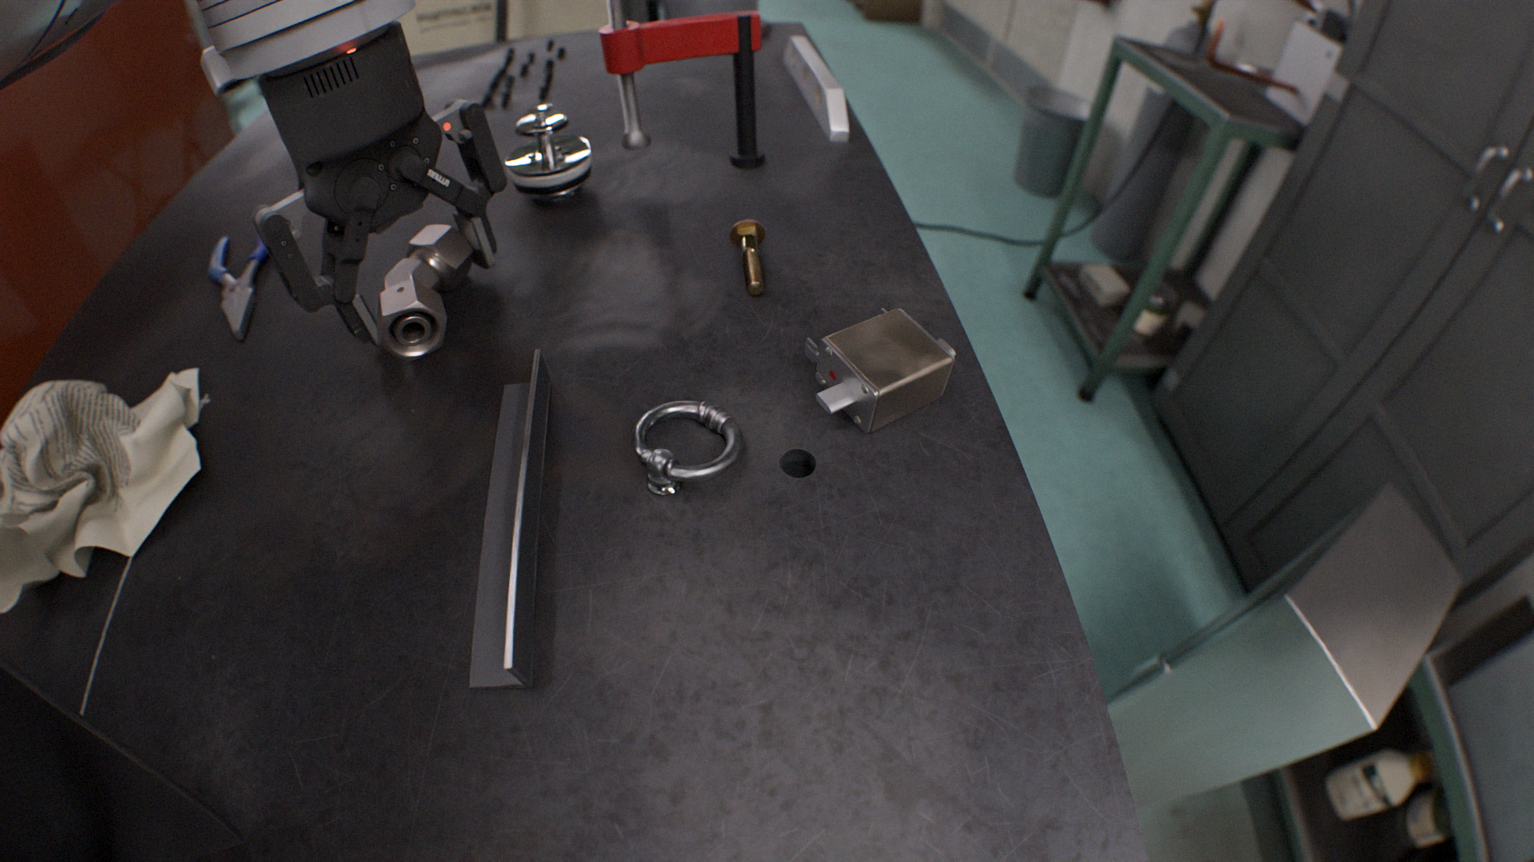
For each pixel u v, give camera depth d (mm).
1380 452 740
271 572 241
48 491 225
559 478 279
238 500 264
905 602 244
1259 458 1038
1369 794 653
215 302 370
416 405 305
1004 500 274
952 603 243
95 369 329
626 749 206
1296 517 939
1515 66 340
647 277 371
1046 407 1465
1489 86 401
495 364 324
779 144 490
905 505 273
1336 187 762
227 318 357
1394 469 711
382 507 266
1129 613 1123
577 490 275
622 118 526
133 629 214
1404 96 567
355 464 281
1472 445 555
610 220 413
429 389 313
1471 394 552
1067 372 1545
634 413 303
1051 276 1605
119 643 209
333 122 222
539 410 283
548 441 292
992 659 228
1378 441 744
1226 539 1131
